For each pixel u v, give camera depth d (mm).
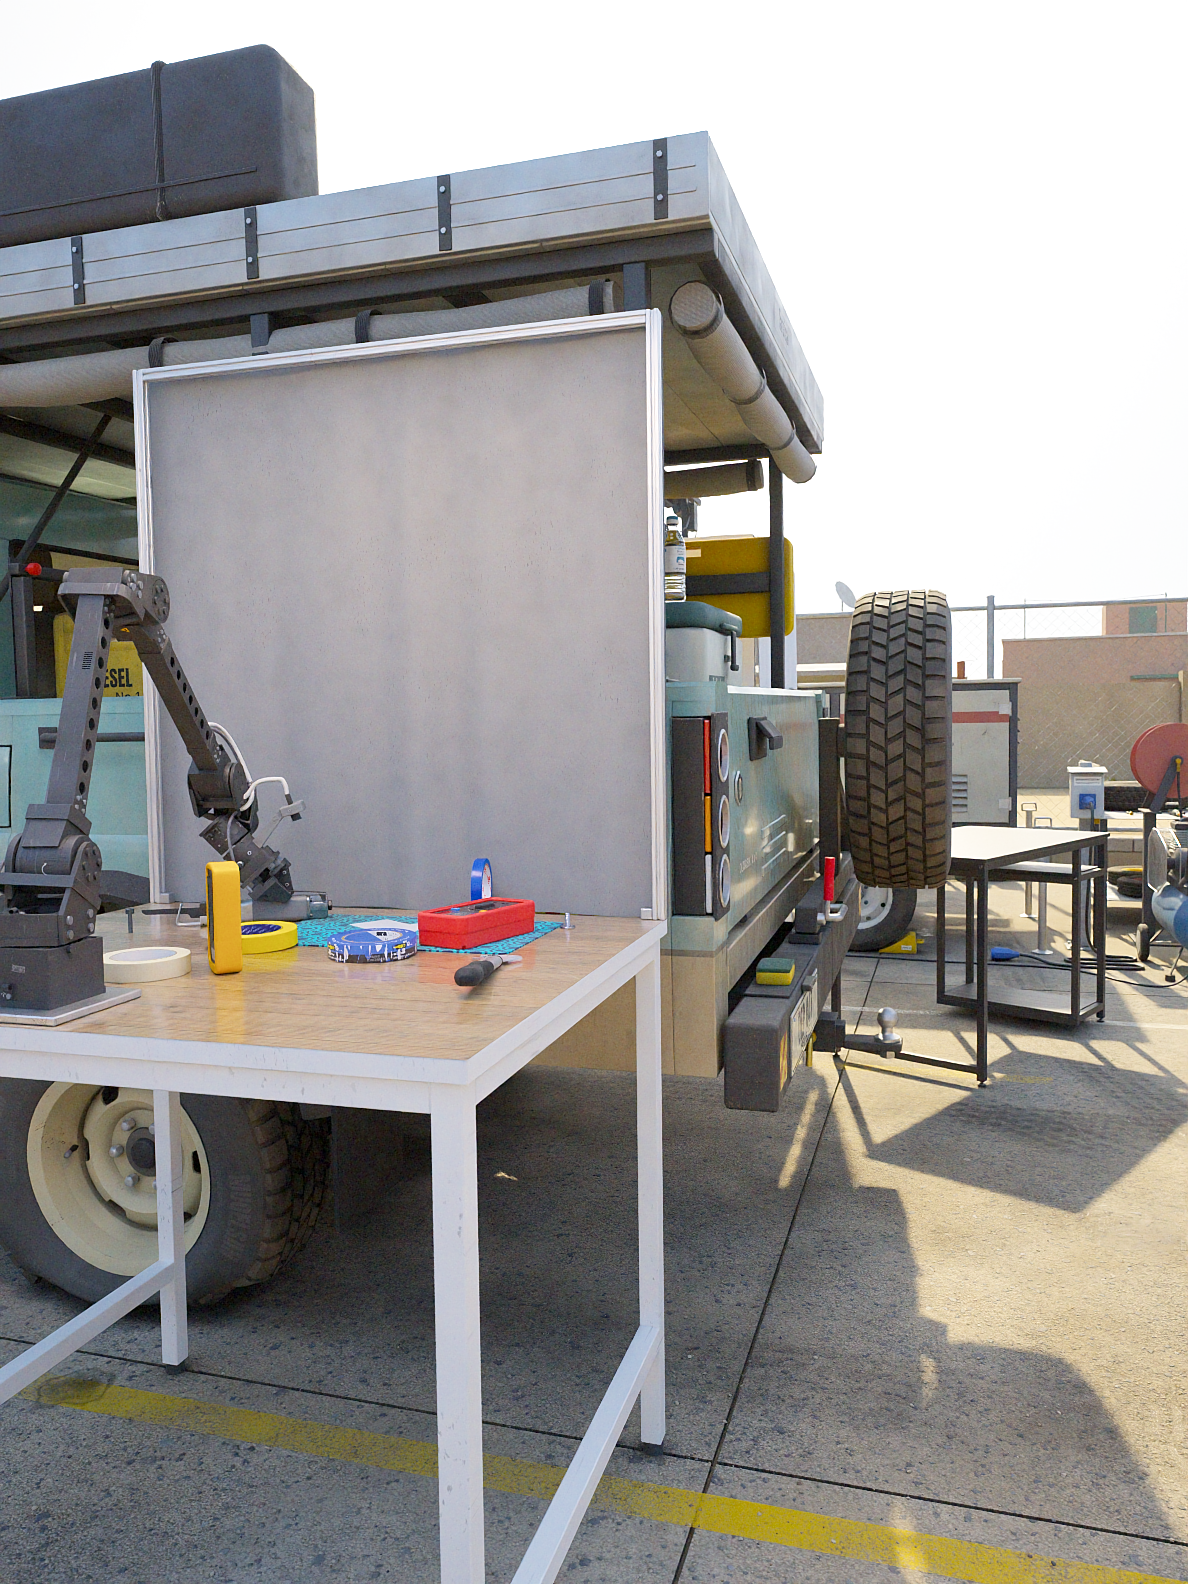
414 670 1995
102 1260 2418
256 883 1885
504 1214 2851
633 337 1860
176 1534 1725
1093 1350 2196
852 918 3371
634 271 1996
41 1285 2515
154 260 2226
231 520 2096
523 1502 1786
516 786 1963
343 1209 2225
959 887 8474
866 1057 4159
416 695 1996
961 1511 1752
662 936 1853
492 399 1934
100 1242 2444
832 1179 3043
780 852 2696
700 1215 2829
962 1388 2076
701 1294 2434
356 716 2042
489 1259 2609
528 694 1952
